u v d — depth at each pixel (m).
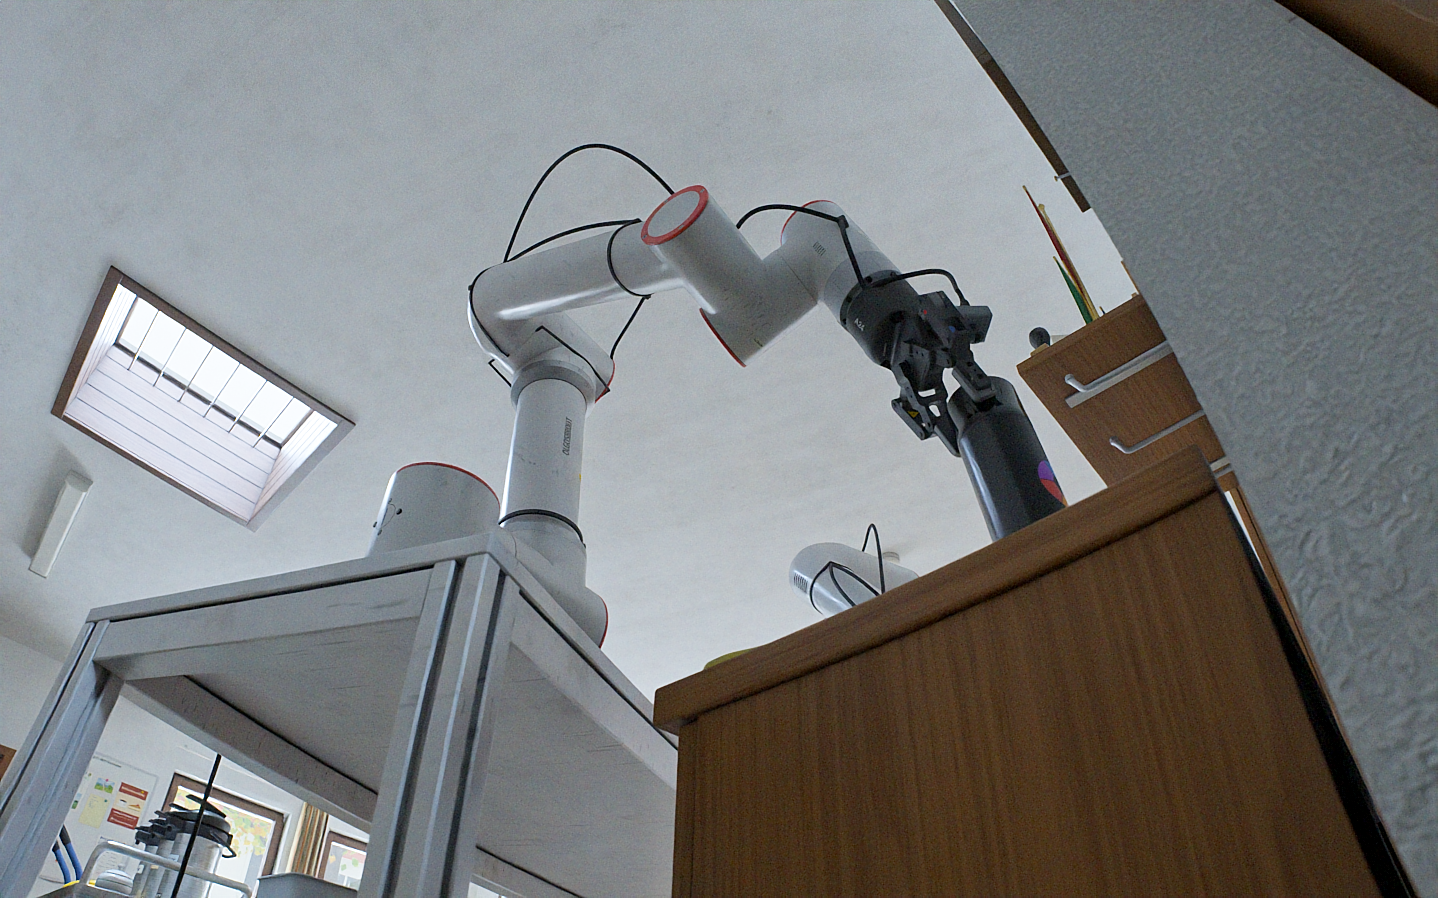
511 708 0.637
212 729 0.650
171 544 3.694
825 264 0.797
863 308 0.750
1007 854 0.330
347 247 2.424
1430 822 0.172
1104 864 0.297
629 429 3.000
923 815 0.372
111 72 1.946
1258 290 0.297
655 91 2.062
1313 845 0.243
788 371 2.777
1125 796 0.307
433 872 0.351
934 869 0.351
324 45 1.940
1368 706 0.197
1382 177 0.274
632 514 3.368
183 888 1.947
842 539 3.466
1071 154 0.426
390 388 2.871
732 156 2.200
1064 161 0.427
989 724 0.375
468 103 2.083
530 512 0.885
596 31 1.941
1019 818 0.336
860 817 0.396
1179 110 0.380
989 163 2.179
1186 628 0.327
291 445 3.616
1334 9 0.327
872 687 0.438
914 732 0.403
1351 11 0.312
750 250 0.806
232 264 2.462
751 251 0.808
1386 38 0.296
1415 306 0.242
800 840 0.413
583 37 1.953
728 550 3.538
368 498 3.346
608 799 0.798
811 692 0.466
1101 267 2.414
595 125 2.136
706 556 3.575
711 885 0.435
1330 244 0.280
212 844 2.072
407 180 2.255
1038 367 0.990
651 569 3.659
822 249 0.804
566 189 2.283
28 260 2.419
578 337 1.122
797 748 0.450
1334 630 0.216
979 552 0.429
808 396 2.860
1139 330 0.939
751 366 2.764
